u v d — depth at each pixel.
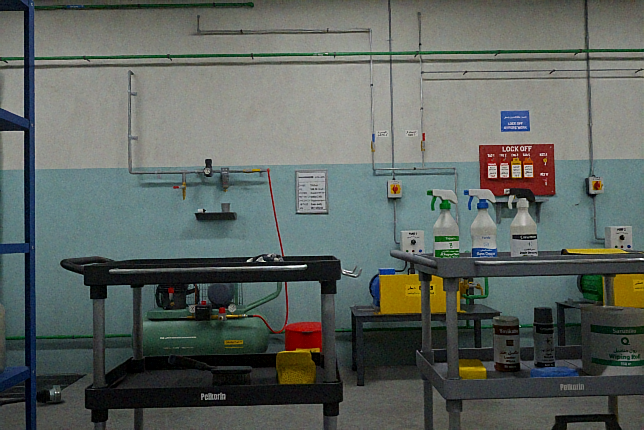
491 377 1.766
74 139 4.174
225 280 1.565
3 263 4.135
